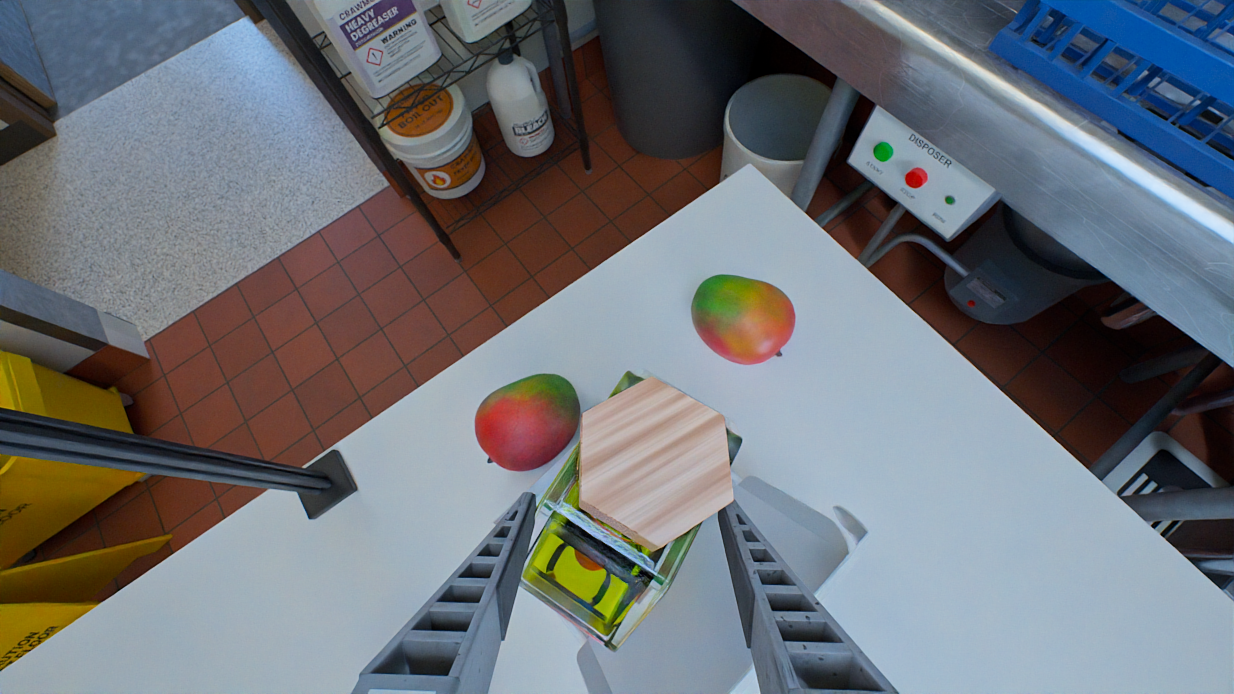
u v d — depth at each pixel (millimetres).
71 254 1796
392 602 553
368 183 1786
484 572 150
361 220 1730
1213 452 1237
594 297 663
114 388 1490
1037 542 517
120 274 1743
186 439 1501
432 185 1467
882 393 584
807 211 1582
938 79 592
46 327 1348
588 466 167
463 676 112
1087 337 1364
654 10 1181
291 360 1563
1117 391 1308
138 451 372
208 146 1923
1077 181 538
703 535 477
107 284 1733
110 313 1689
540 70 1720
